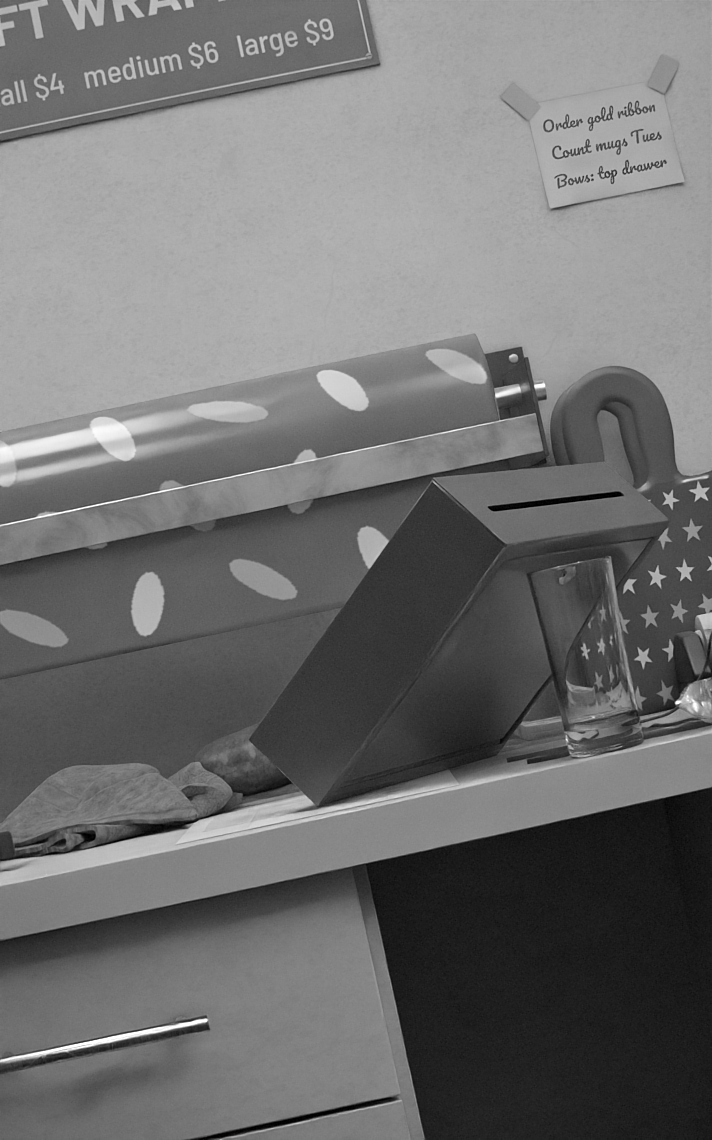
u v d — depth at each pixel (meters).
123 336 2.699
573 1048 2.683
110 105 2.703
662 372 2.725
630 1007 2.688
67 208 2.700
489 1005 2.681
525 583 2.192
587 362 2.722
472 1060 2.678
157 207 2.705
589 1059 2.684
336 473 2.523
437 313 2.716
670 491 2.607
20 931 2.078
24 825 2.437
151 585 2.524
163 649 2.690
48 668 2.516
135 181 2.705
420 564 2.137
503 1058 2.679
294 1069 2.117
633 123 2.732
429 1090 2.675
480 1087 2.677
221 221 2.708
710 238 2.733
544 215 2.725
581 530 2.220
